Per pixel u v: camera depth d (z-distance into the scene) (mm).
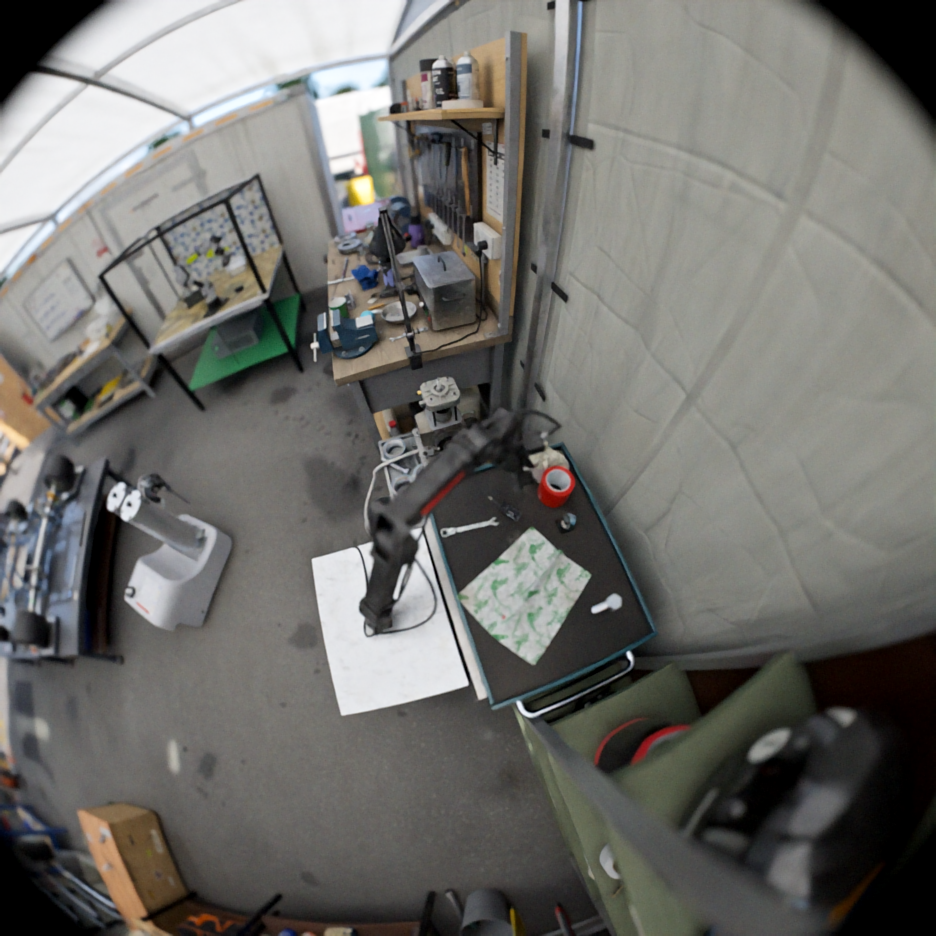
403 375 1310
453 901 750
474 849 941
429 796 1096
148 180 1267
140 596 1205
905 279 103
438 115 543
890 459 194
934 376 107
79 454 2247
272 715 1268
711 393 505
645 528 861
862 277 165
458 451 614
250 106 1227
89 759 836
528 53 420
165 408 2411
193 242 1882
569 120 467
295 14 478
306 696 1332
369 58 1210
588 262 699
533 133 633
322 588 887
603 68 304
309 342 2651
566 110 444
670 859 111
